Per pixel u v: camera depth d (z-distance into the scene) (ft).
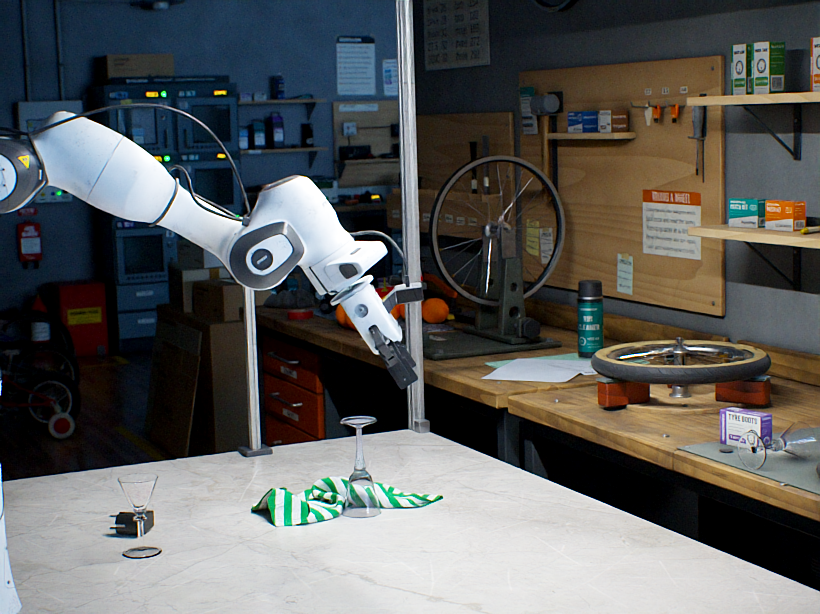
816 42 10.212
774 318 11.451
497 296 13.660
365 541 8.224
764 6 11.255
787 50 11.054
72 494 9.479
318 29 34.608
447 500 9.048
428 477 9.640
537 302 14.697
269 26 34.099
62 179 6.907
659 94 12.522
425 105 16.843
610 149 13.288
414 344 10.983
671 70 12.335
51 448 22.719
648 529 8.290
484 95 15.517
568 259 14.118
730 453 8.881
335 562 7.851
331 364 15.125
